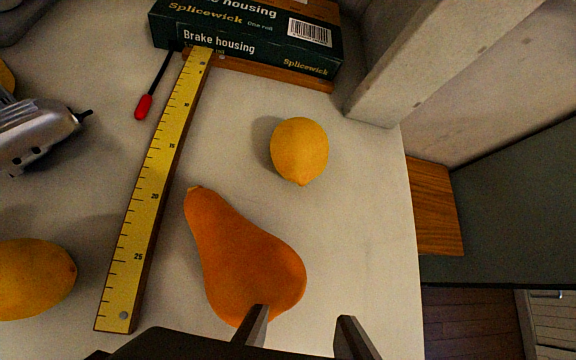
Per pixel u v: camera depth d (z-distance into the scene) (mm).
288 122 200
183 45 251
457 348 1031
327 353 178
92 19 249
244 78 267
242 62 261
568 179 526
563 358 919
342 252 216
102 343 143
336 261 211
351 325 98
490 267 685
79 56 225
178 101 216
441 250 723
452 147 770
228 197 209
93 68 224
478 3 141
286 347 173
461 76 494
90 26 244
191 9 231
